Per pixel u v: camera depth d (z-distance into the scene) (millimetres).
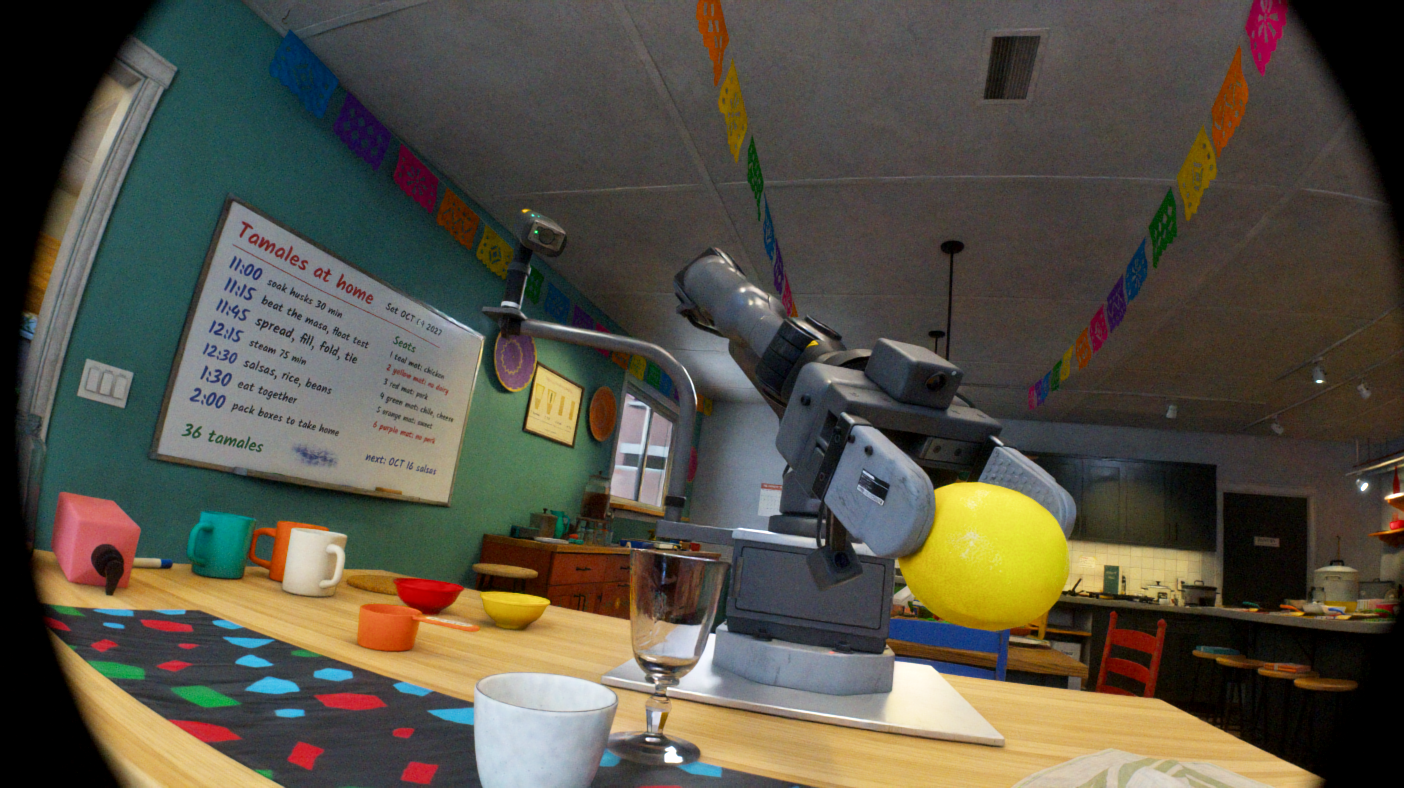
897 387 287
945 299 3665
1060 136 2133
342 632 671
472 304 3263
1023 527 220
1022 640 2458
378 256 2630
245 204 1993
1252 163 2028
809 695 670
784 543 766
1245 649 5143
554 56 2093
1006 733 620
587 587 3729
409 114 2497
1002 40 1763
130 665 395
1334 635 2784
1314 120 1718
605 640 892
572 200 3090
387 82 2294
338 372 2464
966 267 3237
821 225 3024
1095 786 422
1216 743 603
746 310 469
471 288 3245
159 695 361
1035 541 219
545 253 876
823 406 286
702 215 3079
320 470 2406
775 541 768
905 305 3831
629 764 424
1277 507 5326
